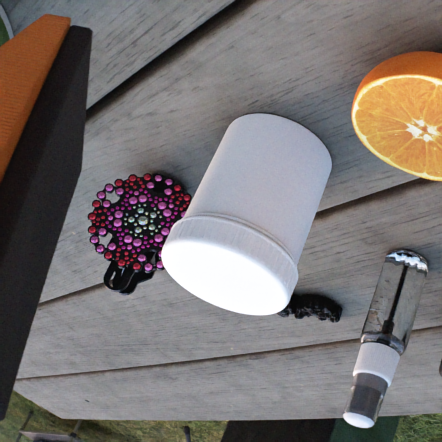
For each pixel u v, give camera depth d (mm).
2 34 426
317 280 557
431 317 540
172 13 379
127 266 475
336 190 454
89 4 395
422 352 592
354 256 510
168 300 692
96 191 569
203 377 841
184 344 774
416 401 680
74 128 64
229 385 832
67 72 57
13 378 58
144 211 492
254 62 388
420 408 691
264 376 767
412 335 578
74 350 946
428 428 2743
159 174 507
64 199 67
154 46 406
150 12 384
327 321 607
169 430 4286
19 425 6219
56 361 1028
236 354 745
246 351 726
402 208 445
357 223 476
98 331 844
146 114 462
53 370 1077
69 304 806
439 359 591
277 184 394
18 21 429
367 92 330
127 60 425
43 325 908
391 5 322
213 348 752
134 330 795
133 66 427
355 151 417
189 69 412
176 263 403
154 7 380
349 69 366
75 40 60
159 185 511
